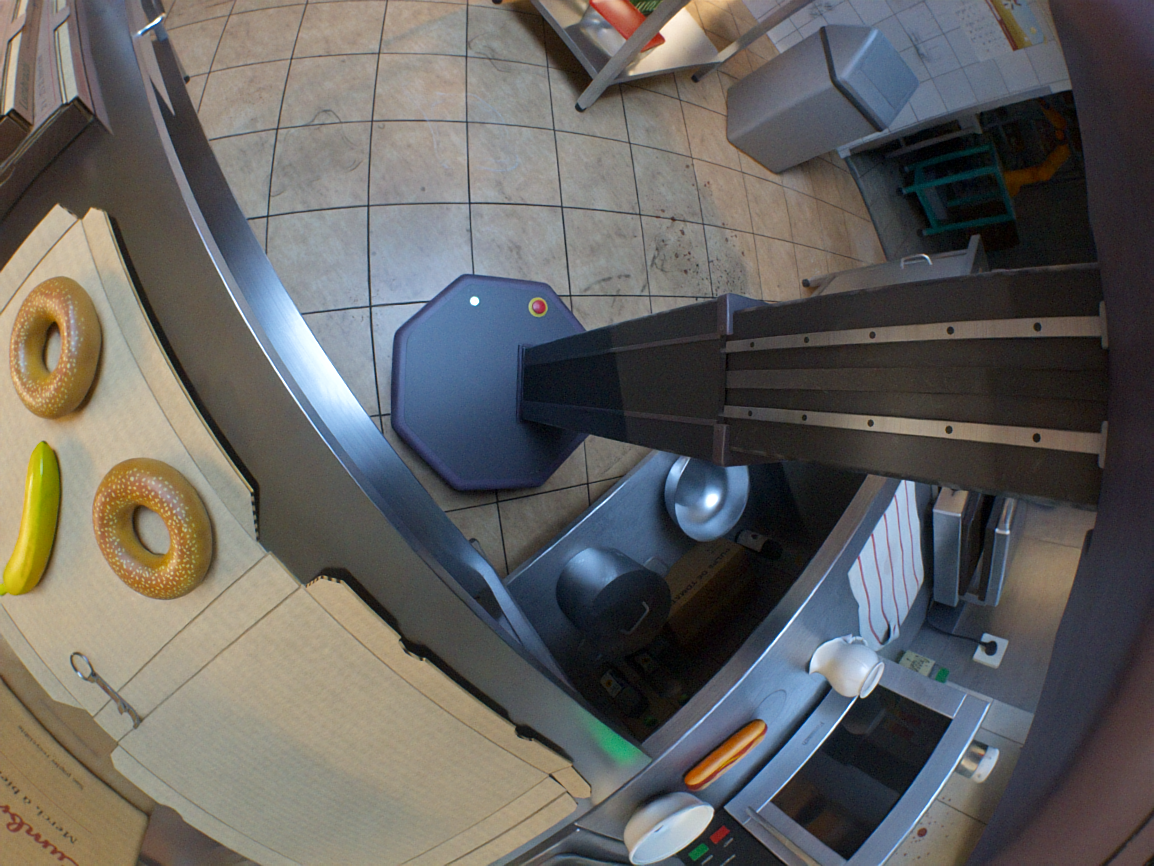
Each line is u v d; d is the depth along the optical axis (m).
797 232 1.764
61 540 0.153
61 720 0.118
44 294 0.123
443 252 1.125
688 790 0.444
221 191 0.661
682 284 1.474
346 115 0.955
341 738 0.256
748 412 0.357
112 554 0.158
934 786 0.288
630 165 1.361
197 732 0.197
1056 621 0.492
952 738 0.330
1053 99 1.453
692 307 0.429
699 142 1.492
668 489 1.146
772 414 0.332
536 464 1.009
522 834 0.314
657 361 0.488
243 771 0.212
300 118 0.895
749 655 0.480
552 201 1.250
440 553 0.936
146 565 0.175
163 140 0.180
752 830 0.404
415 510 0.909
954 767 0.301
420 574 0.289
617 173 1.341
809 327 0.300
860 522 0.547
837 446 0.277
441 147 1.090
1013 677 0.496
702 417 0.415
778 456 0.332
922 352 0.212
